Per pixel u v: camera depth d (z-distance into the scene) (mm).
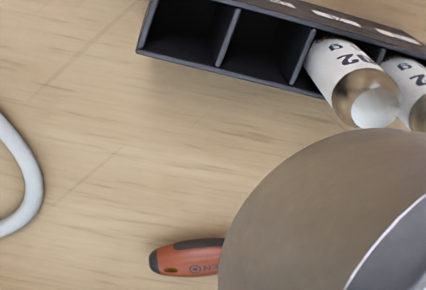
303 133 338
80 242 362
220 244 347
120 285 378
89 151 336
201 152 340
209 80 322
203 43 286
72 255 366
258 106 330
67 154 336
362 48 272
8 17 302
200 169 344
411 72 240
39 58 312
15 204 349
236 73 253
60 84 319
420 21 314
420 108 214
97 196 349
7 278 373
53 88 320
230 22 244
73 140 333
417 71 239
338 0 307
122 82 320
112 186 346
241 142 338
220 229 362
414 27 315
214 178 347
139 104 326
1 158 336
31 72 315
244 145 339
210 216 358
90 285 378
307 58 258
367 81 204
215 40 268
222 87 324
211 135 336
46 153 335
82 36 309
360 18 308
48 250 364
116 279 376
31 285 376
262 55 296
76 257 367
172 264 343
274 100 329
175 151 339
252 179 349
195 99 326
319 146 51
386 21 313
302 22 245
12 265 369
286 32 284
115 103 325
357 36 248
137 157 339
